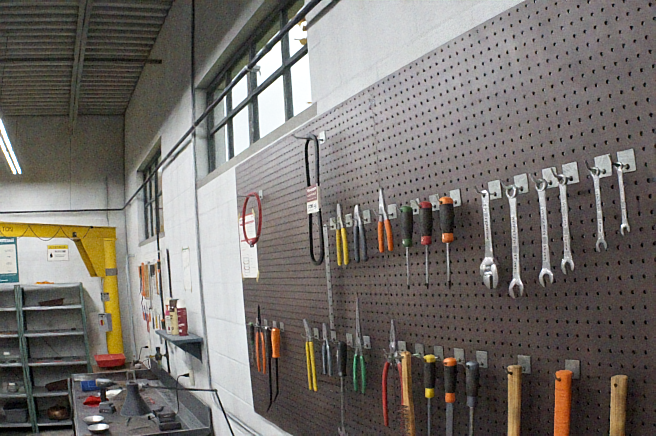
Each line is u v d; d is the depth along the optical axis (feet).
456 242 3.931
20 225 17.184
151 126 16.067
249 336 8.059
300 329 6.400
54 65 16.499
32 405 17.982
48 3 12.101
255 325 7.797
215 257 9.776
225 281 9.267
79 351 20.875
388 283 4.737
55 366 20.263
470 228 3.792
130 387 7.261
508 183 3.447
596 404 2.752
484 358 3.642
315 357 6.062
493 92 3.529
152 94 16.006
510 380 3.237
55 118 21.485
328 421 5.818
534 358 3.229
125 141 22.532
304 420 6.392
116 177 22.588
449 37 3.999
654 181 2.328
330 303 5.488
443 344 4.065
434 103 4.107
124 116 23.026
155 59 14.592
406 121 4.442
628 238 2.612
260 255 7.507
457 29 3.909
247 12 8.093
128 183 21.506
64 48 15.339
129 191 21.215
